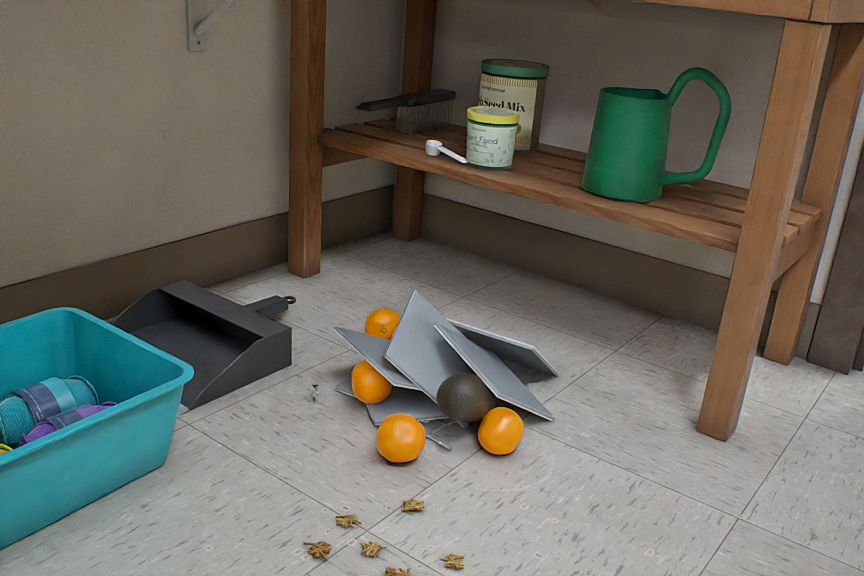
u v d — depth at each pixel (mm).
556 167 1345
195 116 1332
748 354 1036
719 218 1123
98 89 1180
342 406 1107
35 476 789
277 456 987
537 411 1071
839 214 1253
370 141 1419
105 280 1280
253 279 1502
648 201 1177
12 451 752
